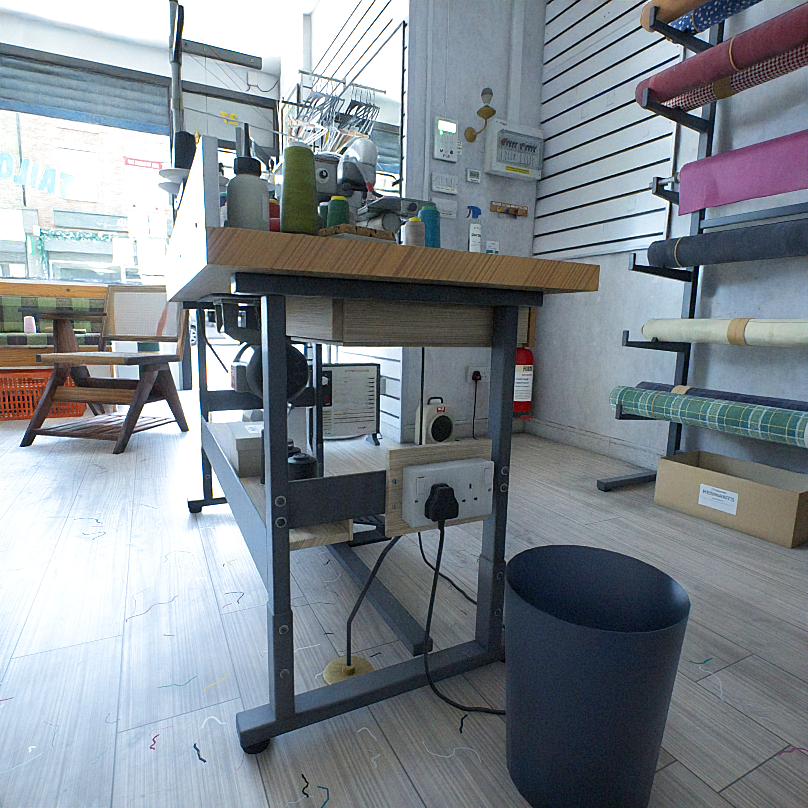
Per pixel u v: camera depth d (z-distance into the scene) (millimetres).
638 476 2023
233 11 3580
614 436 2453
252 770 700
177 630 1016
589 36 2445
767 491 1502
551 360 2810
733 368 1931
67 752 720
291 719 742
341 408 2520
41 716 784
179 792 663
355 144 1318
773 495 1489
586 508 1763
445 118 2483
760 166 1500
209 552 1365
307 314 850
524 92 2692
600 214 2432
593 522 1636
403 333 779
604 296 2460
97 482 1929
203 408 1605
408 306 775
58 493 1797
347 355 3318
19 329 3463
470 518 843
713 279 1980
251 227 578
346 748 741
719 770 713
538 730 625
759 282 1830
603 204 2412
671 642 573
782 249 1547
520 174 2669
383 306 757
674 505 1764
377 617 1079
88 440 2595
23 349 3131
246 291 622
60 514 1604
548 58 2676
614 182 2349
